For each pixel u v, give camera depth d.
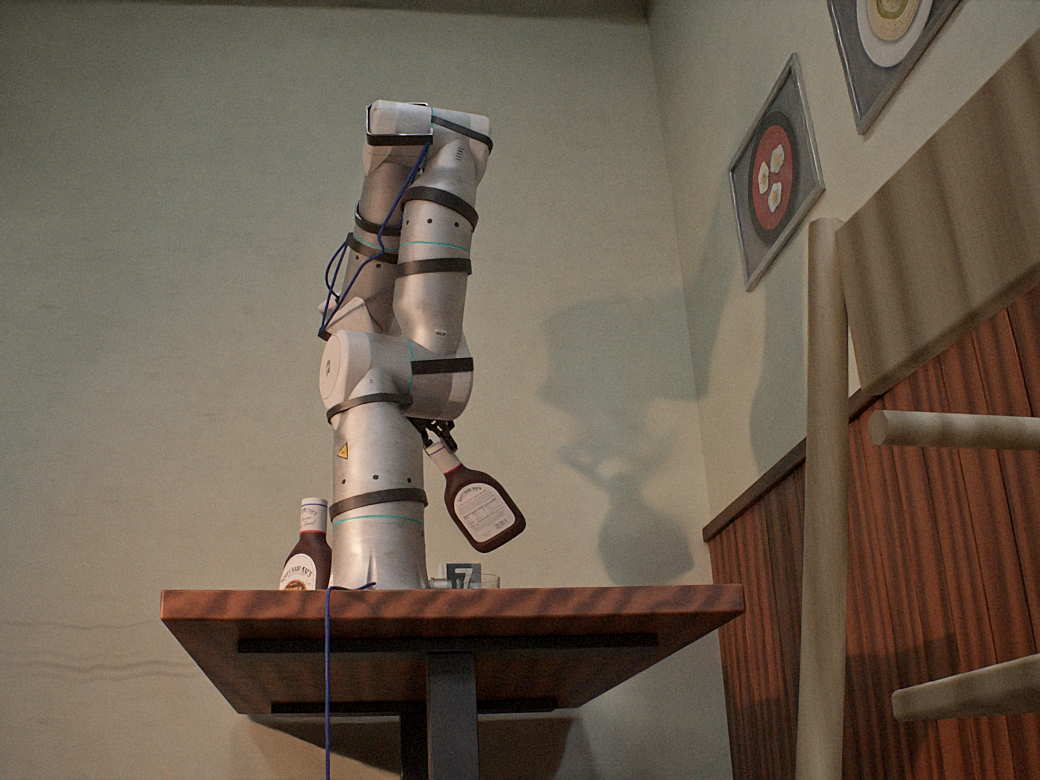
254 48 3.050
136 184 2.831
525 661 1.735
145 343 2.663
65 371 2.606
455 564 2.033
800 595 2.110
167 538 2.485
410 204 1.709
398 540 1.530
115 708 2.323
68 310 2.668
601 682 2.025
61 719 2.297
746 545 2.404
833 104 2.010
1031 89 0.590
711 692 2.515
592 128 3.092
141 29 3.028
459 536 2.582
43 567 2.419
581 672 1.884
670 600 1.422
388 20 3.150
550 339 2.814
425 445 2.191
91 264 2.725
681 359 2.842
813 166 2.074
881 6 1.805
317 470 2.597
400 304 1.690
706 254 2.737
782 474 2.182
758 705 2.306
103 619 2.394
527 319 2.827
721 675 2.533
